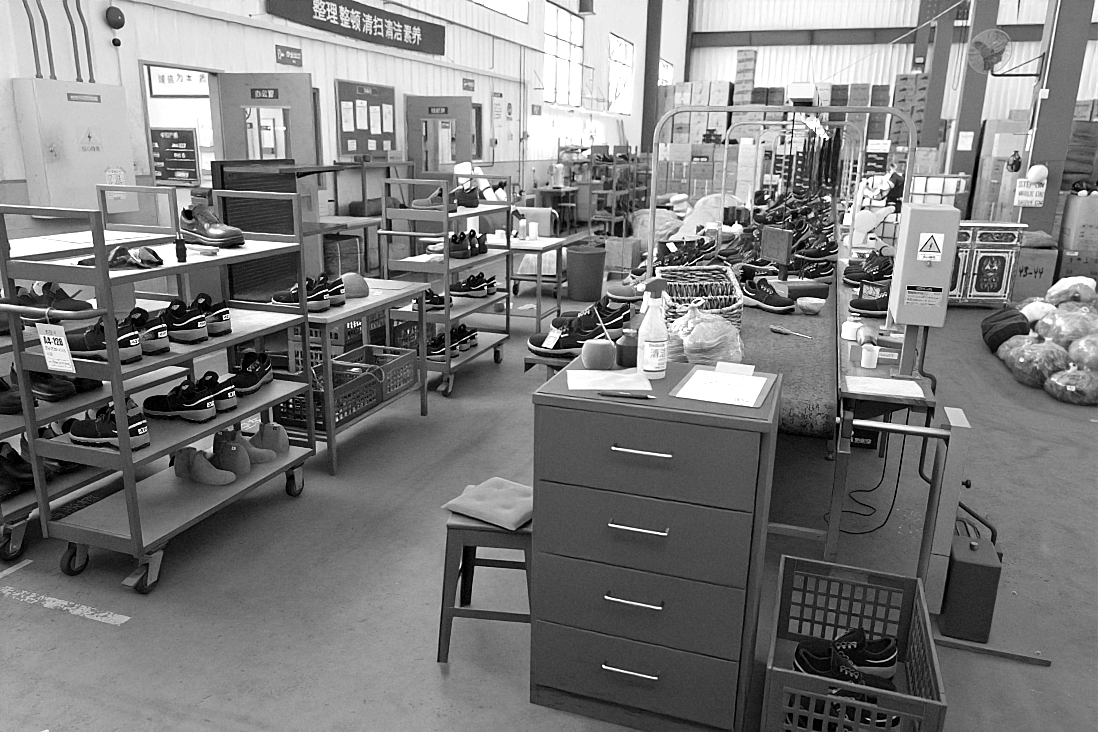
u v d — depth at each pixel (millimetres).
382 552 3081
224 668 2393
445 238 4641
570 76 15558
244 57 7015
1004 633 2612
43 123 5081
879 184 11358
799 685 1953
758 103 21604
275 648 2491
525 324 6982
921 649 2218
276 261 5861
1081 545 3252
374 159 8887
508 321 5711
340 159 8534
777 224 6801
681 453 1923
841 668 2254
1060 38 8252
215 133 6925
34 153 5137
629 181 11629
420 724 2180
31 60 5184
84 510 2932
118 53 5735
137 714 2197
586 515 2046
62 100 5189
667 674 2084
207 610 2683
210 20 6592
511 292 8452
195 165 9128
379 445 4156
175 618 2635
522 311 6566
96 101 5425
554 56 14282
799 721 2048
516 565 2676
